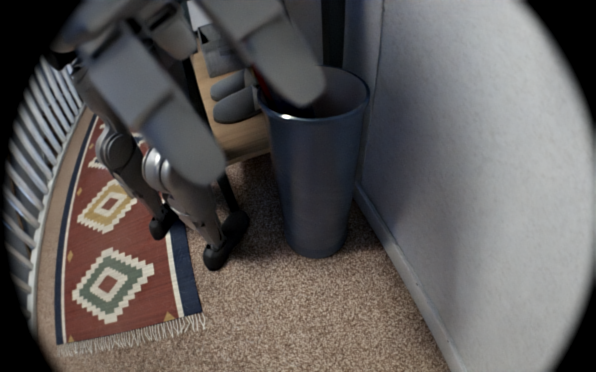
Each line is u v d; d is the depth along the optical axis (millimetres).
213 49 863
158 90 91
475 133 324
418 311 638
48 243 791
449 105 354
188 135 106
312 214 573
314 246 691
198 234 806
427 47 339
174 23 125
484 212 355
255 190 896
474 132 325
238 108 738
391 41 413
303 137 406
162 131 101
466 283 440
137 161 602
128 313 644
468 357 461
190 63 436
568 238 201
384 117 548
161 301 672
